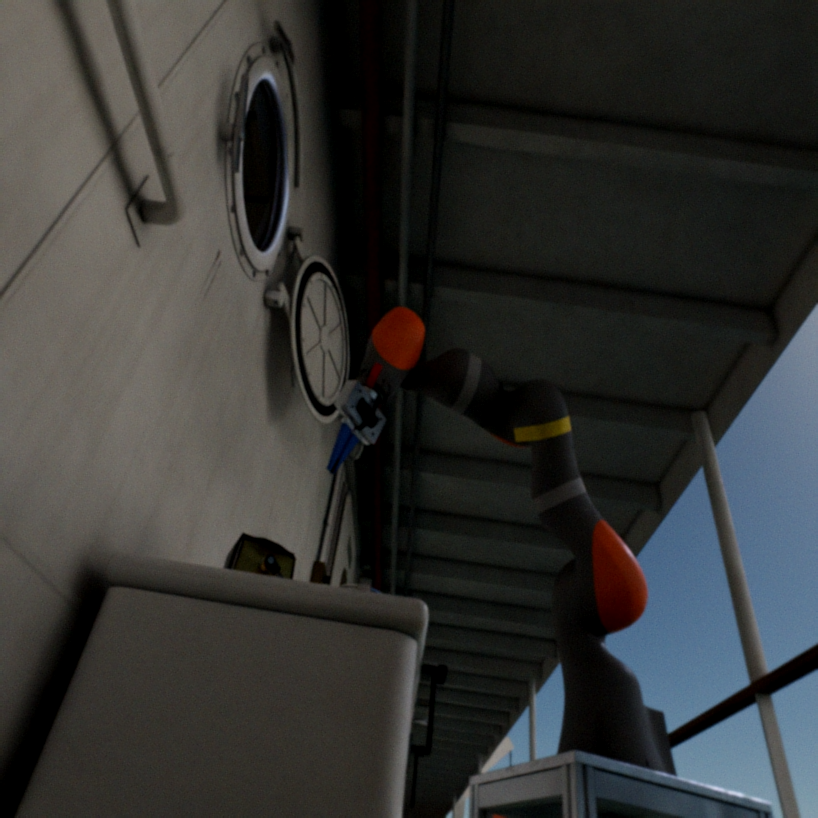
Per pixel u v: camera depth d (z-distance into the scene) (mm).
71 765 662
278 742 688
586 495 1363
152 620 761
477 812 1131
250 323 1405
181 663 732
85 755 668
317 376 1710
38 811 635
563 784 918
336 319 1889
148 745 678
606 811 1223
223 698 712
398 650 760
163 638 749
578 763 911
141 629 753
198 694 713
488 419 1419
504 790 1069
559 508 1335
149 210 840
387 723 708
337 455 1234
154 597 778
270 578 794
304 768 674
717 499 2588
